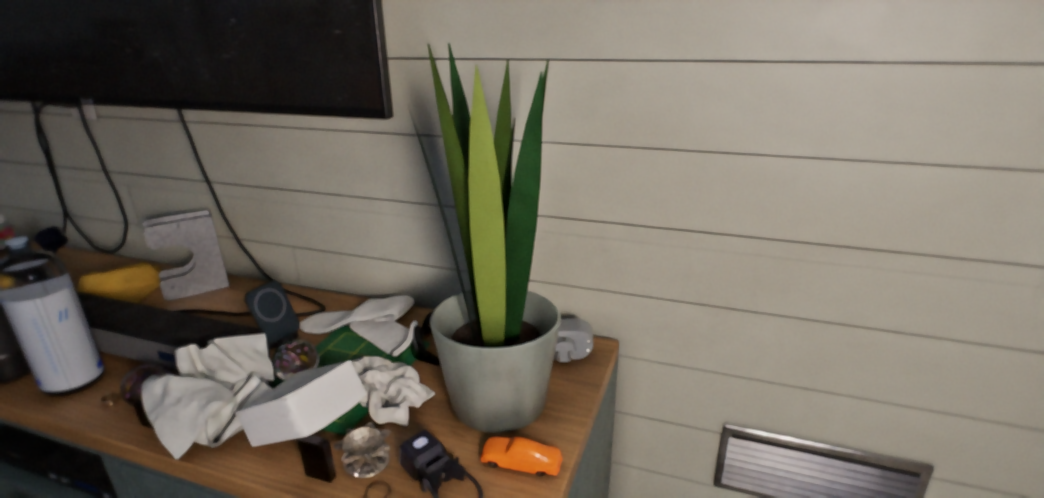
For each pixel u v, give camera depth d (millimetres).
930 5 656
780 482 967
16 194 1417
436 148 955
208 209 1202
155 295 1143
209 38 876
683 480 1051
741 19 727
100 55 969
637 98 810
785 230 812
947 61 671
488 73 872
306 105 863
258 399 758
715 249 858
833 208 778
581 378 858
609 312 964
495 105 888
